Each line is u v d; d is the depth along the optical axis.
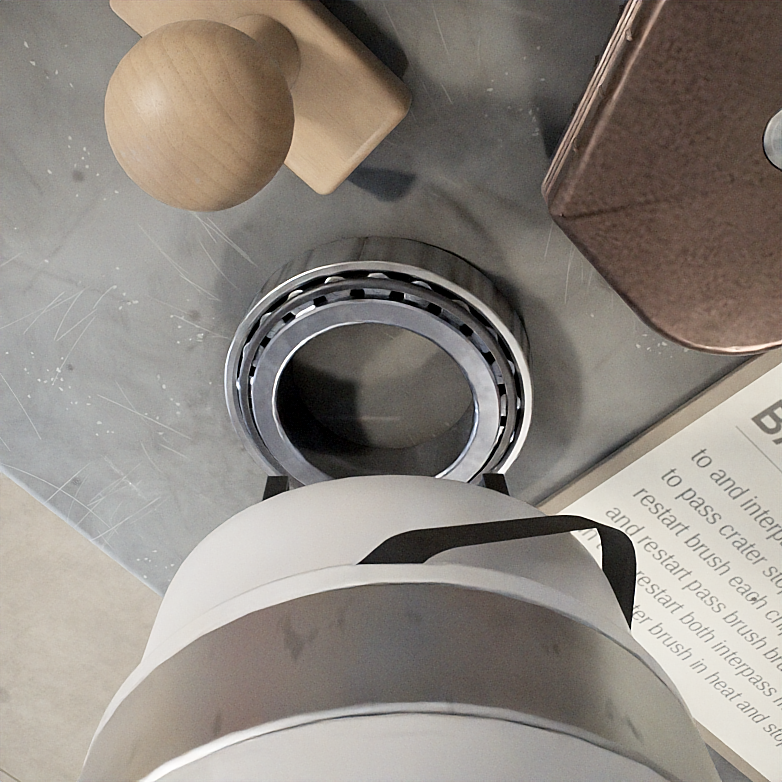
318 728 0.082
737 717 0.315
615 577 0.162
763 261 0.186
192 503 0.294
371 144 0.211
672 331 0.197
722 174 0.179
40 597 1.423
